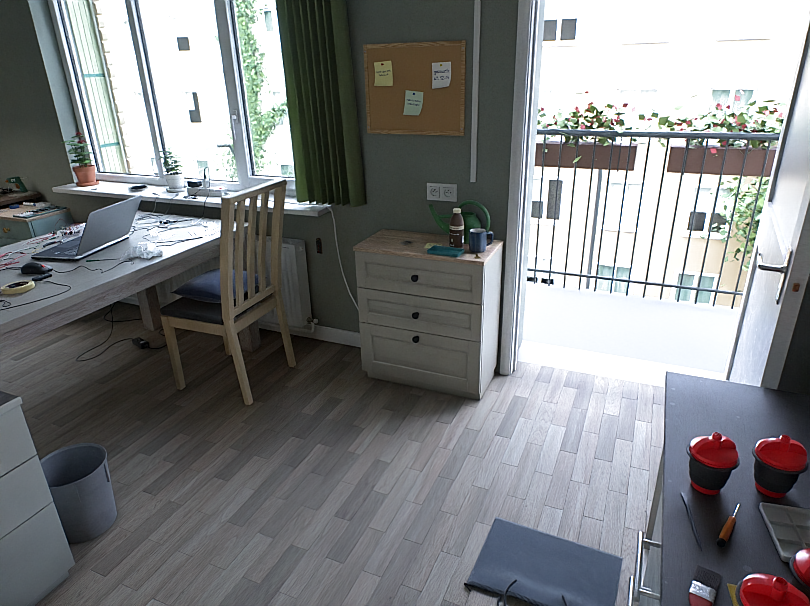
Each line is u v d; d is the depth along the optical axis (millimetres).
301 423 2621
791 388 2016
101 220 2530
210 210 3402
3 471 1569
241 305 2698
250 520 2068
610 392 2796
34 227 3466
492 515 2061
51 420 2695
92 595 1790
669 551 1005
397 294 2672
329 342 3377
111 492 2056
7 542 1608
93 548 1966
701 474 1113
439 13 2447
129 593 1793
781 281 1455
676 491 1143
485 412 2665
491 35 2394
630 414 2620
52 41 3536
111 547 1968
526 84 2407
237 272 2615
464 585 1789
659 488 1706
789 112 1992
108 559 1920
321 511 2101
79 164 3681
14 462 1594
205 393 2884
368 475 2278
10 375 3107
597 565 1843
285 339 3052
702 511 1091
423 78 2571
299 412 2705
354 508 2111
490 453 2386
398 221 2909
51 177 3878
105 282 2275
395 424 2594
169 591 1796
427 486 2210
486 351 2700
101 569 1882
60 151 3744
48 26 3501
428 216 2829
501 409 2684
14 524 1620
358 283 2740
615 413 2630
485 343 2659
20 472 1614
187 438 2536
